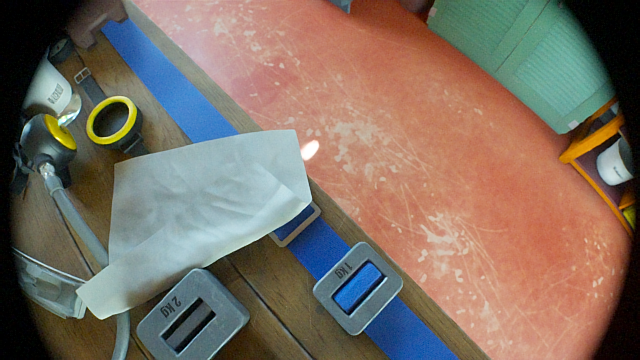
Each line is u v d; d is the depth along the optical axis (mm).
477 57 1351
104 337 264
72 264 285
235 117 347
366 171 1221
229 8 1525
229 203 308
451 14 1292
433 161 1244
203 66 1384
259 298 284
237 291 284
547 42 1027
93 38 369
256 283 287
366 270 268
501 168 1244
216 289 256
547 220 1171
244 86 1347
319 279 287
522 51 1146
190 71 369
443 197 1193
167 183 315
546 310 1050
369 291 269
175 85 359
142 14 408
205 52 1414
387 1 1571
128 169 320
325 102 1327
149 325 243
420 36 1485
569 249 1132
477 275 1093
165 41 387
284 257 296
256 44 1435
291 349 268
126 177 317
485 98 1365
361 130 1284
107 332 265
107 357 257
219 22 1487
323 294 260
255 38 1448
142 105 351
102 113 332
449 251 1121
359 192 1191
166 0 1555
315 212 306
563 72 1062
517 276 1093
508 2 1043
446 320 279
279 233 294
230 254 295
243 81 1356
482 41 1272
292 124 1286
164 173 319
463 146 1273
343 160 1235
